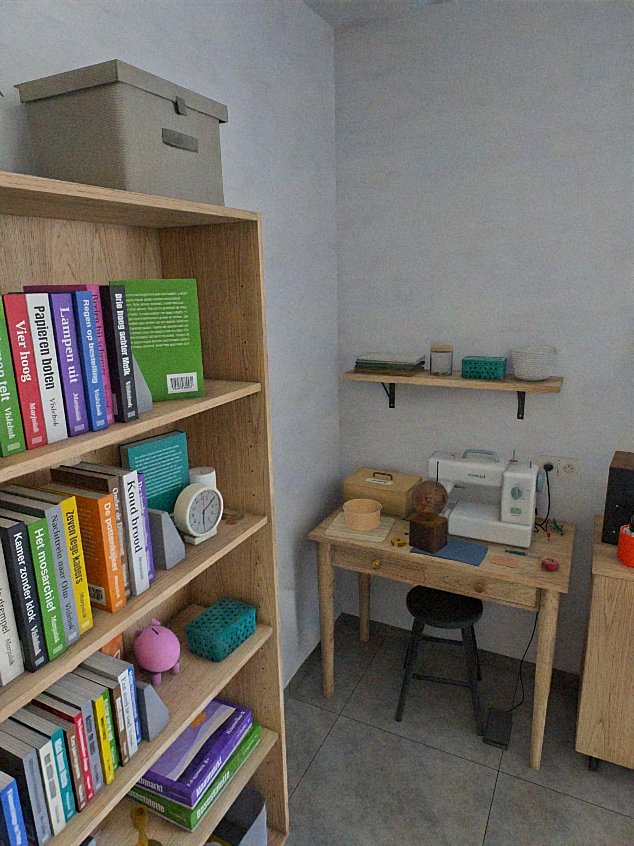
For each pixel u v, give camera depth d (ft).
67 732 3.087
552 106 6.165
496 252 6.771
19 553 2.699
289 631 7.457
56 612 2.920
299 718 7.216
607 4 5.744
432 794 6.122
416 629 6.959
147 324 3.629
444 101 6.636
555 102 6.143
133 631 4.614
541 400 6.941
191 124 3.475
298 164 6.537
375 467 8.192
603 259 6.290
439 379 6.786
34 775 2.950
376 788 6.210
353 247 7.556
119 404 3.205
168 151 3.314
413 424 7.770
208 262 4.300
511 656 7.917
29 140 3.529
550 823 5.771
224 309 4.336
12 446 2.674
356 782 6.289
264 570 4.780
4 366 2.601
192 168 3.521
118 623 3.225
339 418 8.267
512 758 6.549
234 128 5.391
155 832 4.266
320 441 7.773
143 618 4.708
